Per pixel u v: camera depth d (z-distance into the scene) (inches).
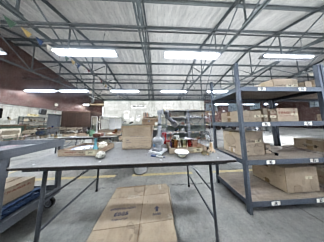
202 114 170.95
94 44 235.76
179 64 304.01
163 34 208.93
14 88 234.09
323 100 39.86
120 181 54.44
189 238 27.20
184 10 154.37
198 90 454.50
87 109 476.82
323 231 28.44
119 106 175.28
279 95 50.84
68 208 37.46
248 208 34.37
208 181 53.27
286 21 176.00
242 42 237.75
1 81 214.73
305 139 48.99
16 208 30.63
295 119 43.86
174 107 180.63
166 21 175.30
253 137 41.34
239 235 27.74
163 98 533.52
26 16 164.38
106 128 158.12
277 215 33.47
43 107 293.09
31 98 265.56
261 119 42.42
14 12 105.60
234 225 30.44
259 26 187.50
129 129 36.95
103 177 58.72
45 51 249.55
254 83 419.54
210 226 30.25
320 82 40.59
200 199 40.90
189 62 302.38
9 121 225.62
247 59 297.14
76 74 332.57
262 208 36.25
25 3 142.82
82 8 150.65
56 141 38.58
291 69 343.49
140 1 126.26
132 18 168.85
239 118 37.73
